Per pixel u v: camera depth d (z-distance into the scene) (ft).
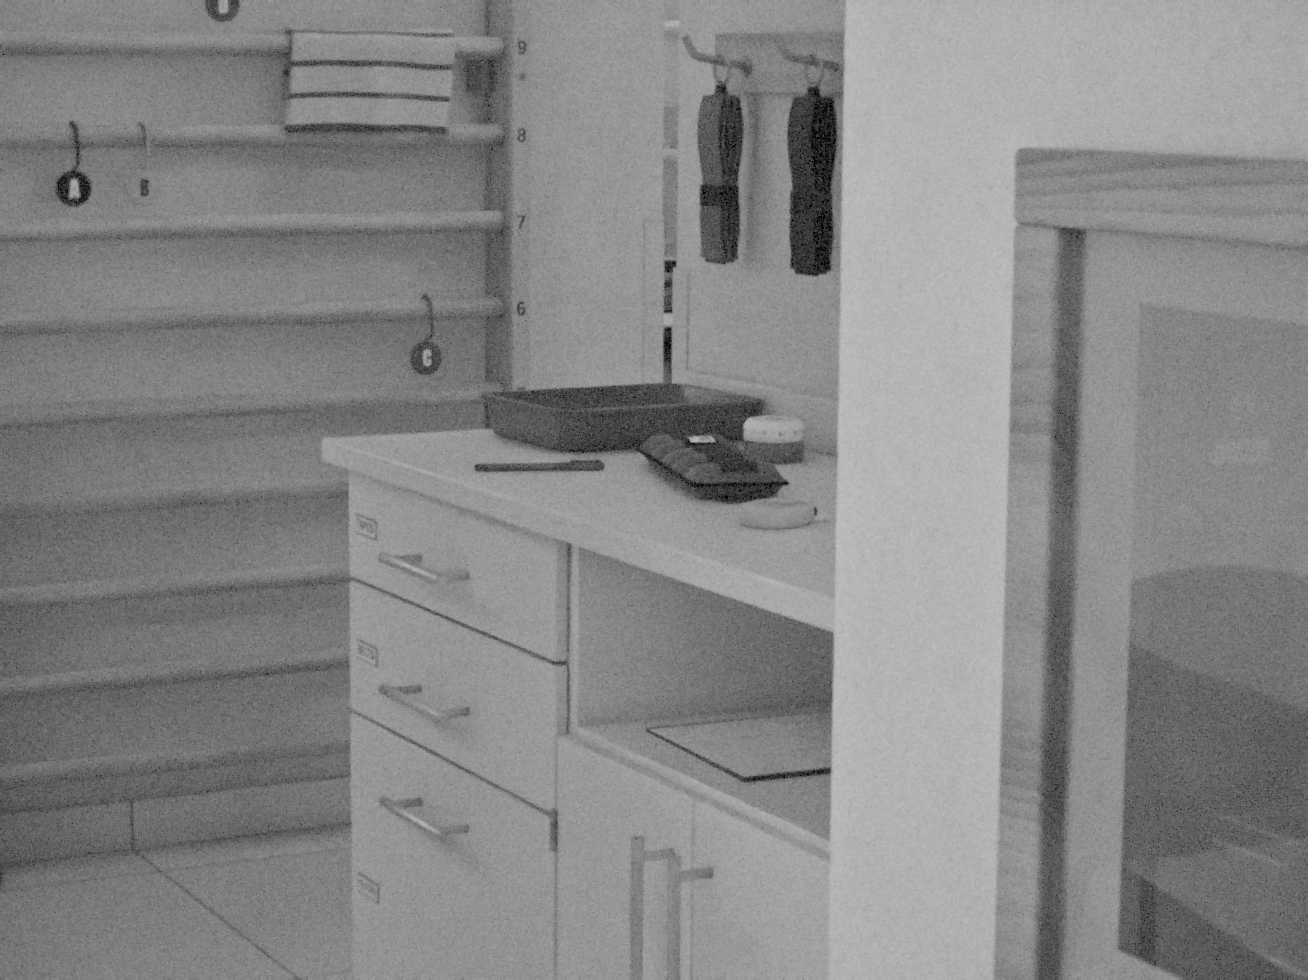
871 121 3.314
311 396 14.927
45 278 14.531
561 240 15.866
